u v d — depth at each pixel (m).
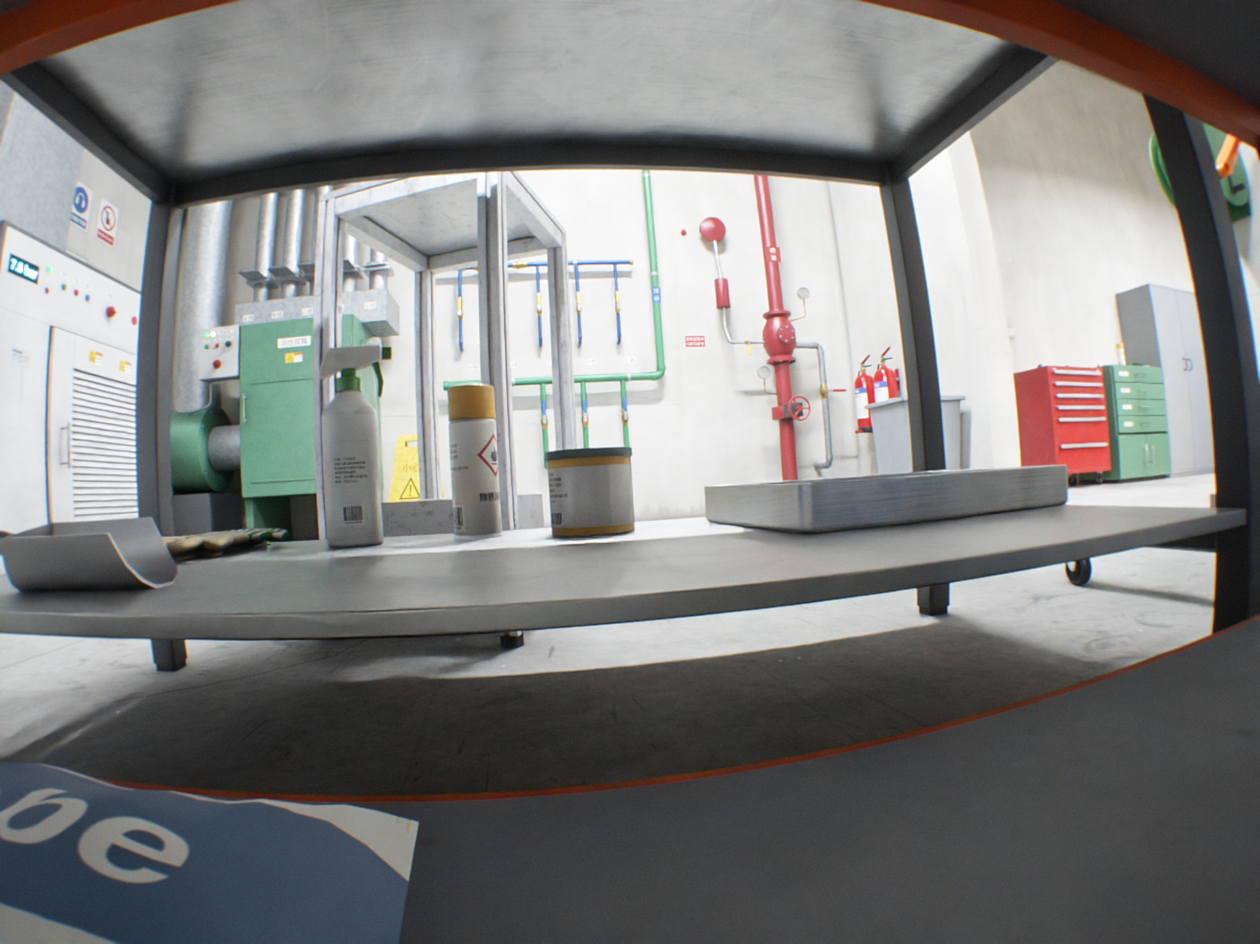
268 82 0.671
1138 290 4.591
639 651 0.971
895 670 0.754
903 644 0.865
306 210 3.996
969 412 3.157
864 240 4.076
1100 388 4.301
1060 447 4.222
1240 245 1.420
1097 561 1.280
